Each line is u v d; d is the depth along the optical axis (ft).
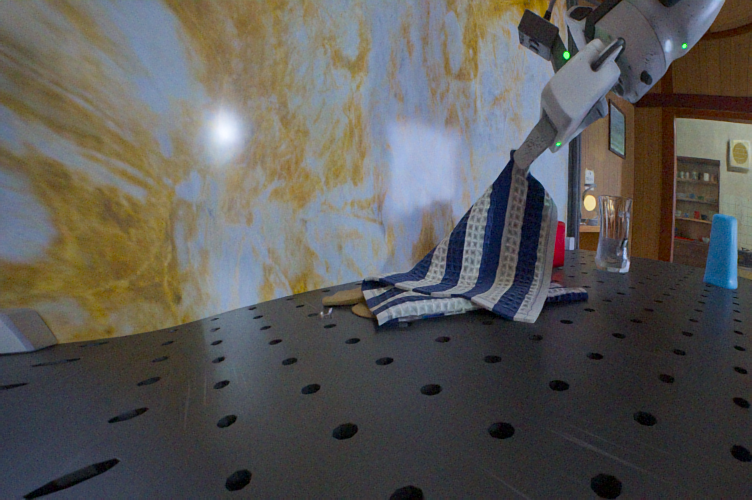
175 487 0.288
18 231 0.677
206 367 0.597
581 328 0.880
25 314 0.674
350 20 1.211
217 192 0.944
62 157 0.693
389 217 1.600
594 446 0.423
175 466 0.317
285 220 1.198
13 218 0.673
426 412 0.500
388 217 1.596
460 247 1.190
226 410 0.455
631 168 9.256
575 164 2.850
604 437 0.440
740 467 0.348
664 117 8.440
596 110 1.084
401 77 1.497
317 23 1.097
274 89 1.035
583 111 0.802
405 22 1.435
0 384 0.518
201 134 0.858
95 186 0.719
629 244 9.845
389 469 0.380
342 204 1.393
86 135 0.706
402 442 0.430
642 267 2.080
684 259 13.759
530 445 0.429
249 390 0.526
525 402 0.531
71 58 0.692
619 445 0.422
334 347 0.736
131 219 0.763
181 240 0.866
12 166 0.667
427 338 0.800
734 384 0.560
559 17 2.485
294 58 1.065
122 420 0.414
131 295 0.783
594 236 6.026
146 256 0.796
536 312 0.970
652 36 0.846
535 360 0.684
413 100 1.581
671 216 8.932
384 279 1.068
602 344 0.770
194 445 0.359
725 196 12.810
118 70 0.725
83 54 0.699
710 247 1.626
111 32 0.718
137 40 0.739
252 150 1.025
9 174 0.667
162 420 0.400
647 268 2.049
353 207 1.439
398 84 1.493
